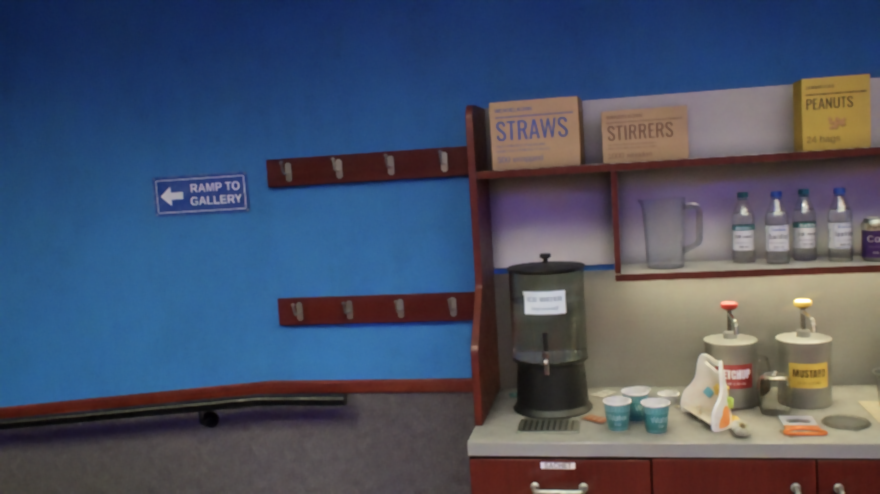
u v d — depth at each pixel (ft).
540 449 7.277
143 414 9.756
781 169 8.329
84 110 9.827
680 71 8.466
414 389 9.367
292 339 9.617
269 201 9.491
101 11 9.649
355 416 9.565
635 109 7.857
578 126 7.952
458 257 9.127
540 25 8.690
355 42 9.097
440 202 9.101
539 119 8.025
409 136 9.091
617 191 7.890
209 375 9.875
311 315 9.469
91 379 10.196
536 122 8.035
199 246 9.722
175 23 9.485
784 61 8.263
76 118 9.859
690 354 8.686
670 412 7.877
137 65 9.633
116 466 10.257
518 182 8.861
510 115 8.087
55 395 10.320
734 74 8.367
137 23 9.577
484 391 8.031
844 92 7.590
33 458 10.482
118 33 9.637
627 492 7.176
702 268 7.978
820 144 7.680
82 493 10.395
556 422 7.743
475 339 7.841
